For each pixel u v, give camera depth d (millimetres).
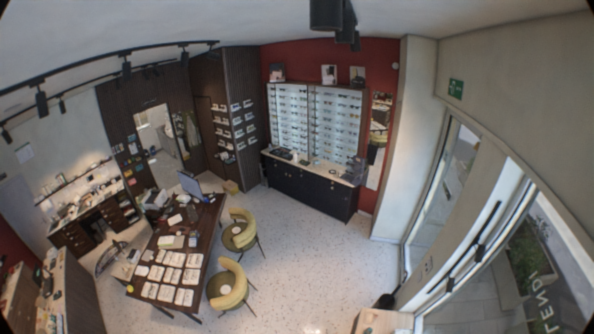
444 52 1272
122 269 1528
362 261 2612
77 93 1820
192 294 1476
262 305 2064
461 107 1058
